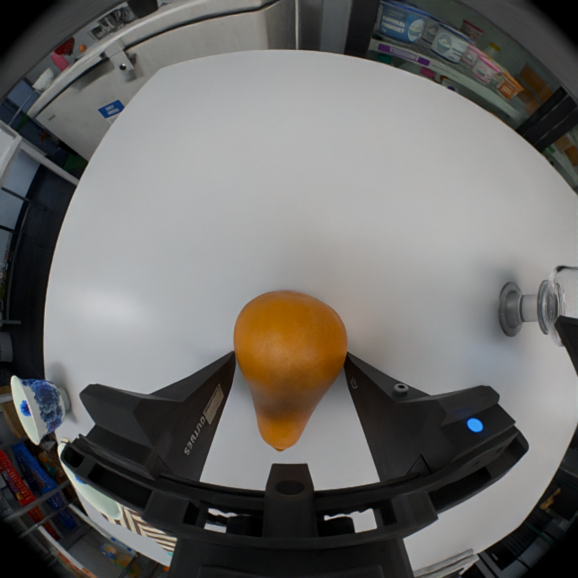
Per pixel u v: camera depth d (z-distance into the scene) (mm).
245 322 98
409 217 162
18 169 750
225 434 144
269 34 264
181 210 167
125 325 156
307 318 92
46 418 92
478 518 106
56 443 771
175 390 68
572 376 127
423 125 178
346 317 154
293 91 185
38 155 352
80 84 227
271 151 173
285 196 166
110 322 157
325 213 164
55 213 1033
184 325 155
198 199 168
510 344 145
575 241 157
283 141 174
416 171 169
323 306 103
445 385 144
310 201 165
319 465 139
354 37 212
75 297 161
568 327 60
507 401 137
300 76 190
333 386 148
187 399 65
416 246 159
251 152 173
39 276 965
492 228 161
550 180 173
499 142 179
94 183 179
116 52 177
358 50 243
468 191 166
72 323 157
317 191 166
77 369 151
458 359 147
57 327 157
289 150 172
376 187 166
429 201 164
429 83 193
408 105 182
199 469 64
